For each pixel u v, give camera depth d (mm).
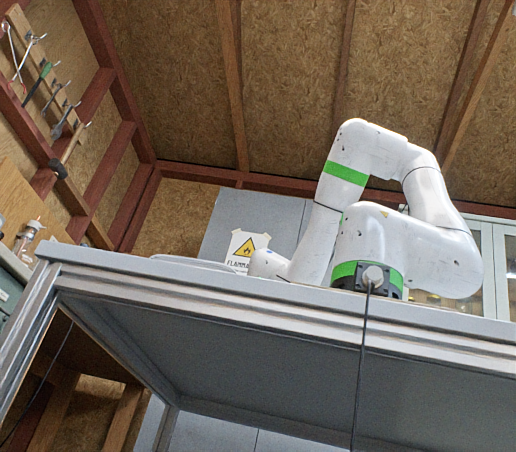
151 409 1798
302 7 2375
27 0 1719
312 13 2383
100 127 2514
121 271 754
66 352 1963
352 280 800
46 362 2108
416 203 1077
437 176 1132
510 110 2472
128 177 2929
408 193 1140
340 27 2396
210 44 2619
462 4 2199
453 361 644
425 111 2584
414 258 855
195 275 733
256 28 2500
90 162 2470
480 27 2166
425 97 2532
